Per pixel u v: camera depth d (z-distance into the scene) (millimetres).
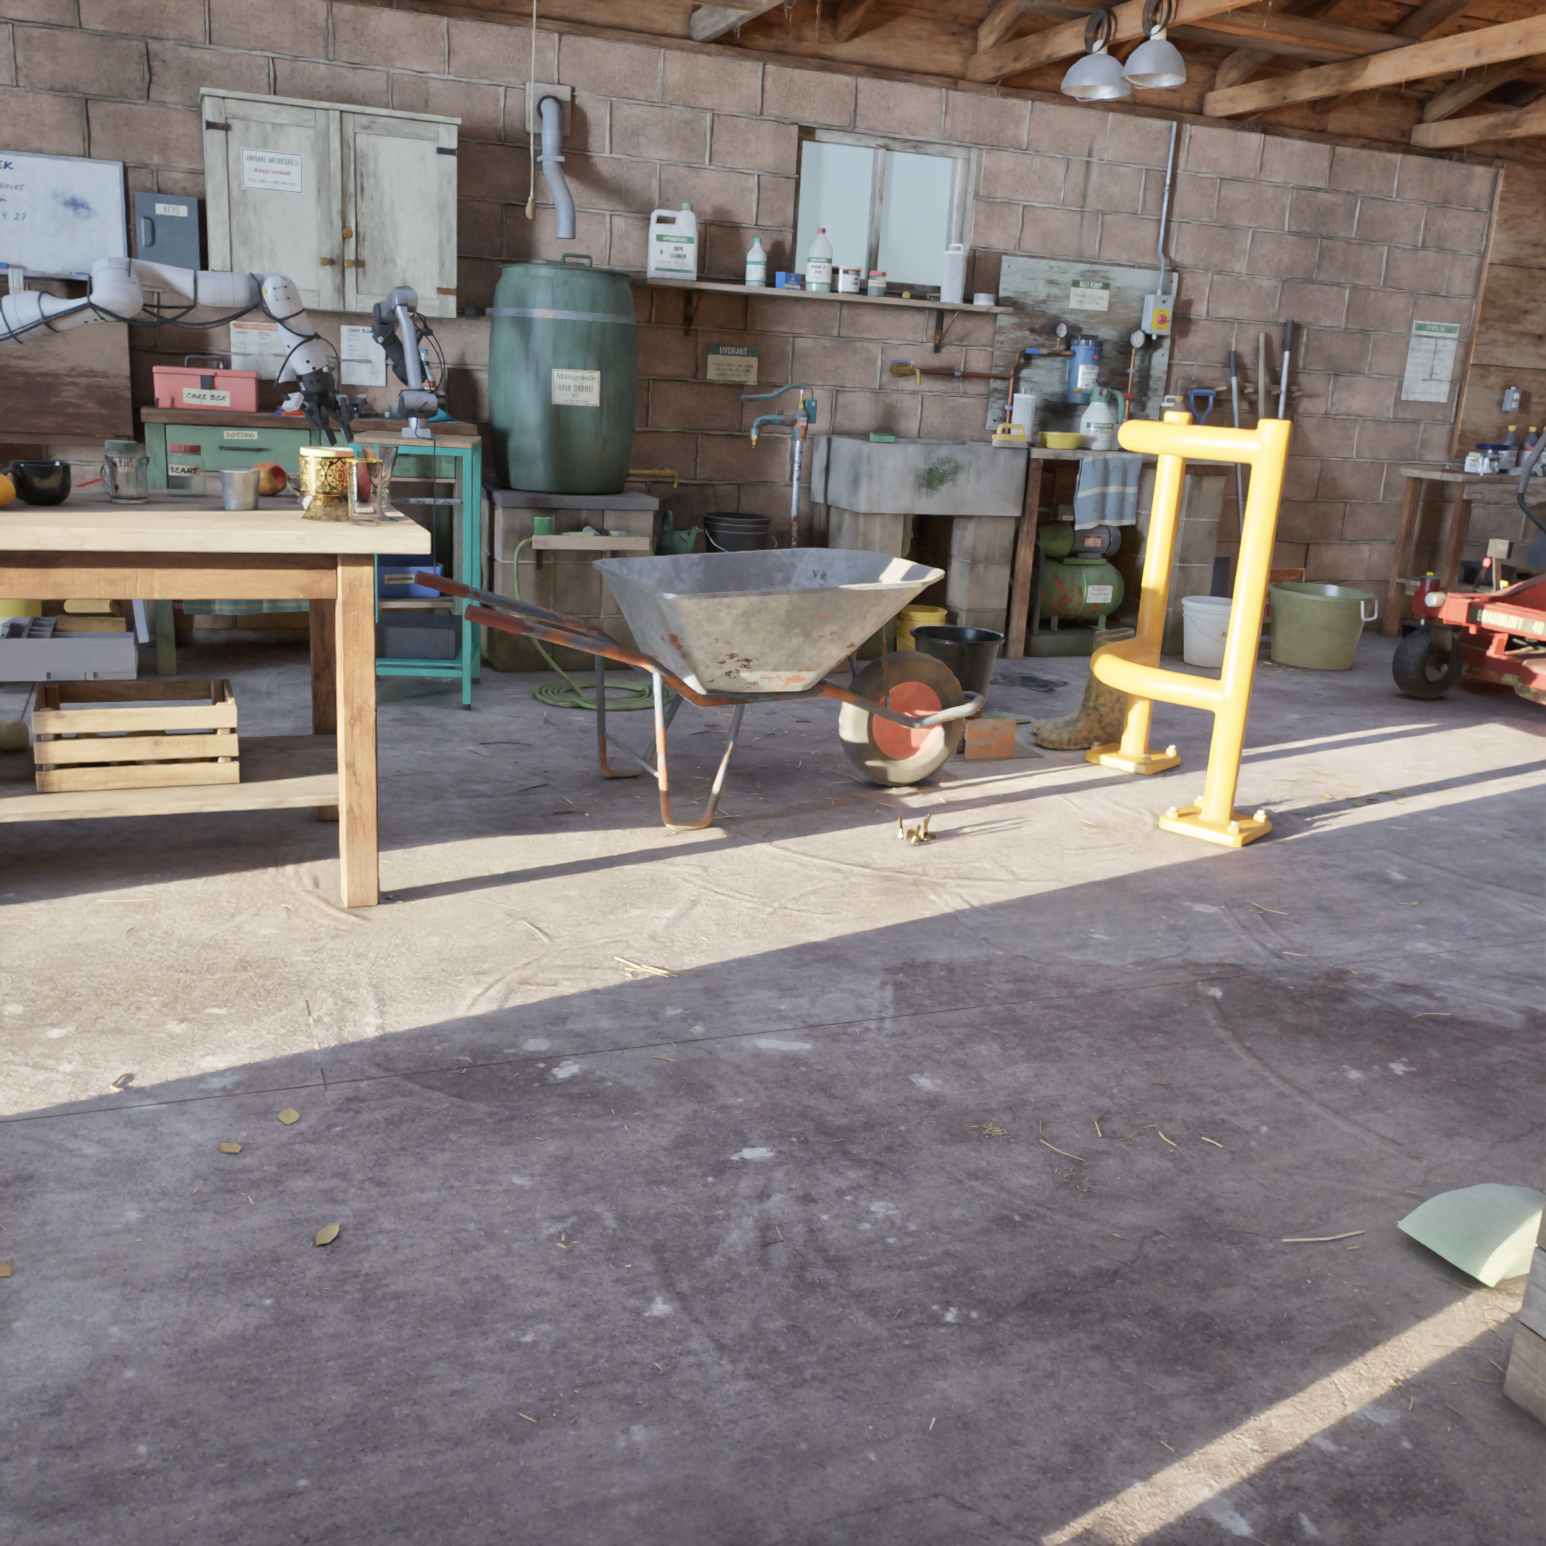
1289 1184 2197
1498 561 5801
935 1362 1750
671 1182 2103
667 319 5927
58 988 2605
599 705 4041
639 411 5983
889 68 6101
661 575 4072
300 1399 1626
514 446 5367
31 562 2683
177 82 5089
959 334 6411
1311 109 6886
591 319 5241
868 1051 2549
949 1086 2440
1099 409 6260
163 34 5037
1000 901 3330
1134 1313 1866
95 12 4948
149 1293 1790
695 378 6028
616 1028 2579
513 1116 2259
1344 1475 1605
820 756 4506
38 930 2851
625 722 4787
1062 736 4763
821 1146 2225
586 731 4640
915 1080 2453
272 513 3033
